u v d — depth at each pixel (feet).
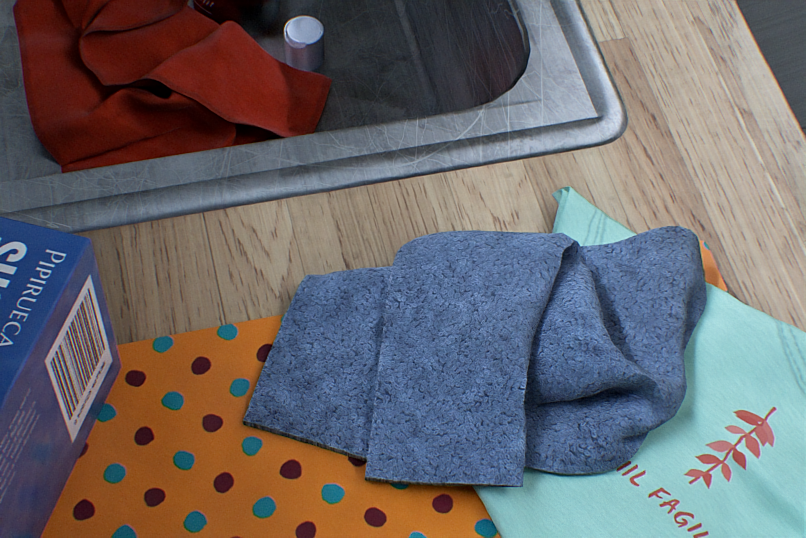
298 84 3.164
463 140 2.390
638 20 2.585
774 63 6.613
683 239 2.184
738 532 2.002
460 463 1.996
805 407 2.126
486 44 2.764
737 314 2.174
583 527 1.972
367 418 2.067
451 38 2.995
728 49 2.556
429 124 2.407
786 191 2.377
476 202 2.328
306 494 2.013
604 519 1.979
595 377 2.016
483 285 2.094
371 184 2.338
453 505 2.016
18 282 1.782
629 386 2.033
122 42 3.130
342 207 2.308
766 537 2.006
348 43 3.265
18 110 3.099
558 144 2.394
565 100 2.455
